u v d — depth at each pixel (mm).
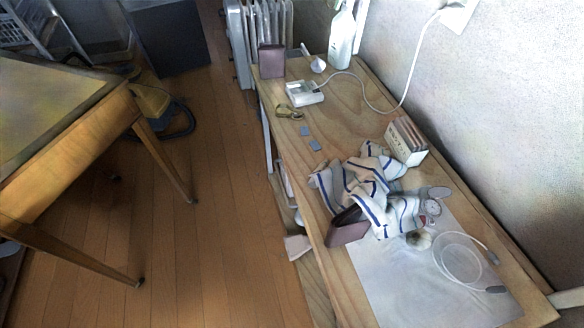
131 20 1618
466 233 543
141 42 1754
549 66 426
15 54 817
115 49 2078
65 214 1303
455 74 601
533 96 458
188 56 1969
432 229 546
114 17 2000
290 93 768
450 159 675
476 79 554
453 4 549
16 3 1697
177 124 1702
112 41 2028
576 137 414
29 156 576
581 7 374
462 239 534
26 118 647
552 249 486
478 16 519
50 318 1034
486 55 522
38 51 1440
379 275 488
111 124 760
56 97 698
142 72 1468
